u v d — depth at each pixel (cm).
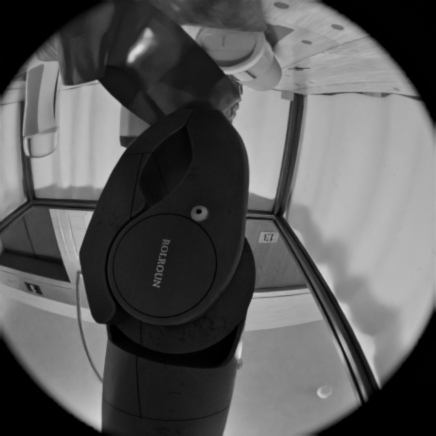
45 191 85.6
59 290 120.0
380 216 36.0
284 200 87.3
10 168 65.8
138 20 8.6
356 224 46.4
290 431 71.4
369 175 41.7
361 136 42.5
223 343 11.0
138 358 6.4
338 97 48.5
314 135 66.2
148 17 8.6
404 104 24.4
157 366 6.2
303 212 76.2
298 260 66.1
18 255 126.0
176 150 11.6
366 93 80.3
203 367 6.8
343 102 46.1
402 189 30.1
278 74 29.7
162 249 7.4
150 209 8.1
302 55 27.4
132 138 27.5
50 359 94.9
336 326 39.3
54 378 82.5
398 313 27.1
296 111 71.8
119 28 7.9
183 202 8.2
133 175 9.0
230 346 10.4
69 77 6.9
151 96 13.4
